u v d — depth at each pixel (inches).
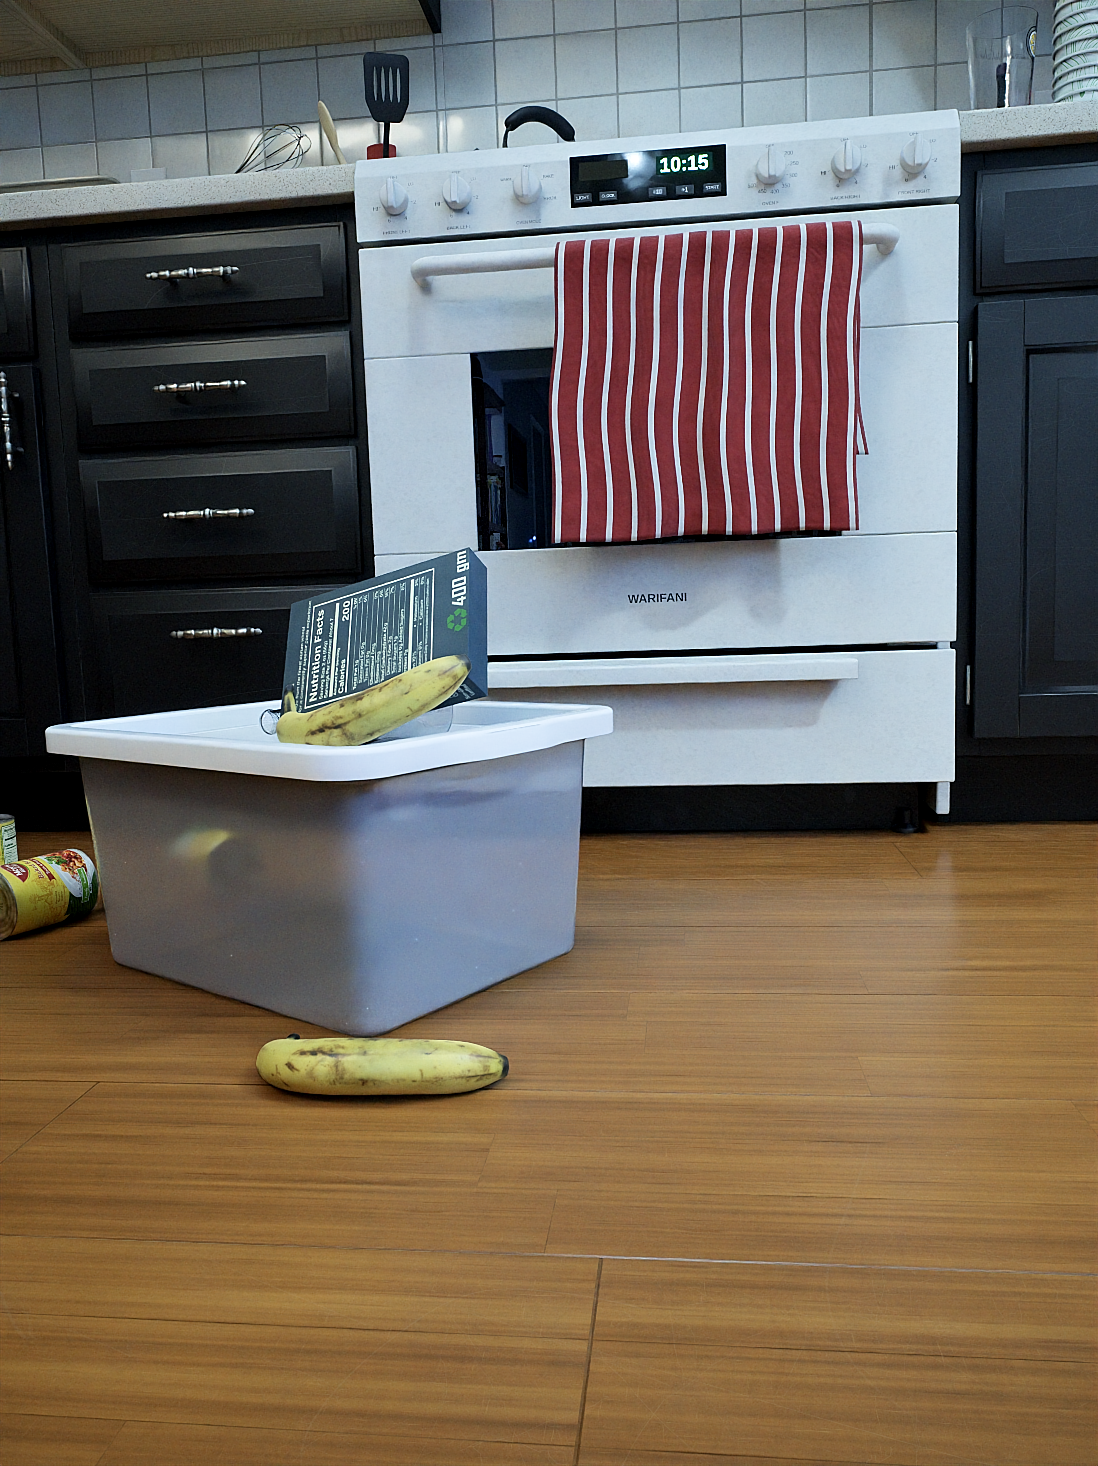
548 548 58.31
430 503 58.66
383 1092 29.46
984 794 62.39
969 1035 32.76
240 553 62.07
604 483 55.02
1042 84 76.59
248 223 60.72
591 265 53.78
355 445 61.40
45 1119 29.39
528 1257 22.42
